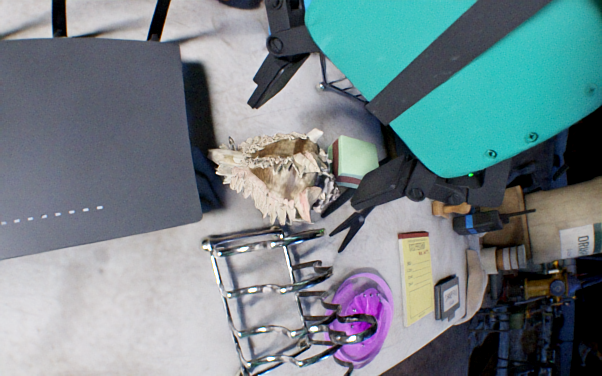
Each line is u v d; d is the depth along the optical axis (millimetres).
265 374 199
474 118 79
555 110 61
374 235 347
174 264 177
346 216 318
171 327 162
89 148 124
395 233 385
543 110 63
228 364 181
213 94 231
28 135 96
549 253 735
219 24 251
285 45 107
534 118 67
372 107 102
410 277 378
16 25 104
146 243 166
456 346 2180
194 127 212
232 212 220
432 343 1835
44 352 94
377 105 99
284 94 294
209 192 210
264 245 149
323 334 253
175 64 174
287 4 98
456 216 602
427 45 71
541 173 3343
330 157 309
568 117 60
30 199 94
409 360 1570
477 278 561
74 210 112
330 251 287
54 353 99
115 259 148
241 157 201
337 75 378
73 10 141
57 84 111
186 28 222
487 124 78
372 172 172
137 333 144
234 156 202
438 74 73
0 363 68
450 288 460
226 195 220
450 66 68
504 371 3950
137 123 148
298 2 106
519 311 2167
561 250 701
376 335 274
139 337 144
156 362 145
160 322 157
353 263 308
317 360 138
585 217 620
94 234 118
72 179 114
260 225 236
